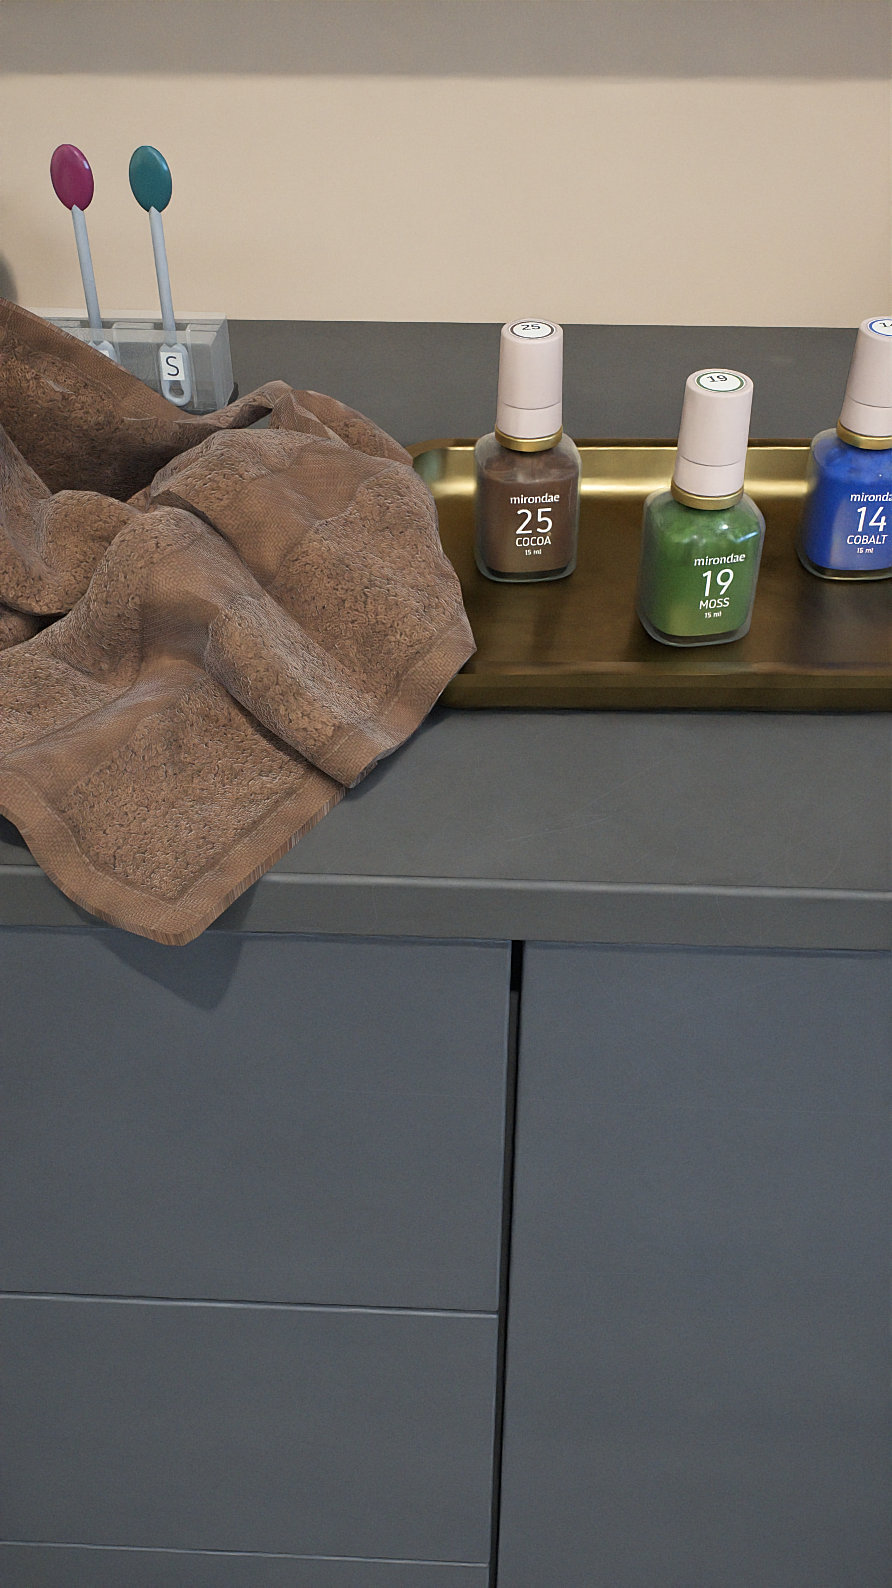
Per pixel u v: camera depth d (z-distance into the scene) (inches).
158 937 13.52
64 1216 18.28
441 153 23.07
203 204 23.75
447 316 24.73
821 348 23.68
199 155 23.26
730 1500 22.18
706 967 14.92
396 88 22.49
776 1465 21.43
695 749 15.71
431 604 15.71
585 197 23.39
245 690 14.94
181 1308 19.50
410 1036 15.82
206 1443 21.84
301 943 14.99
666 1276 18.47
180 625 15.24
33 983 15.57
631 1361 19.80
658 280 24.17
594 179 23.20
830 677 15.40
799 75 22.10
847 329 24.26
